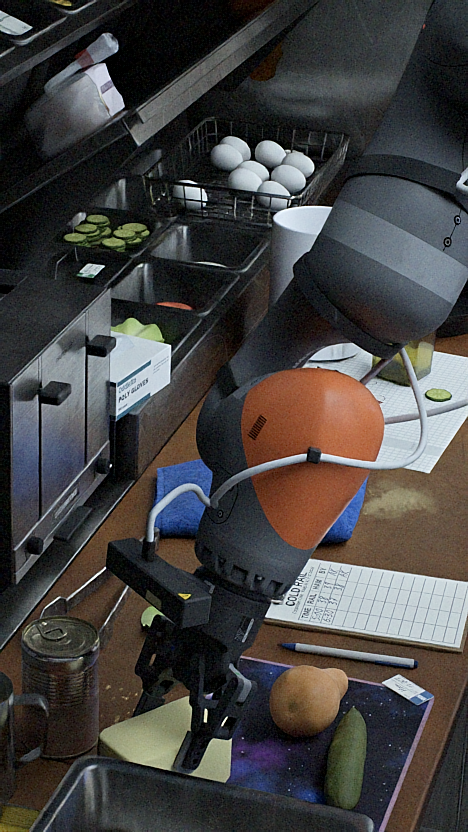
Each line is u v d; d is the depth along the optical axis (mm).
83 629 1828
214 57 2577
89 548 2199
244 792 1615
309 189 2969
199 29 3285
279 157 3182
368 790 1793
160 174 3309
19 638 2018
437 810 2148
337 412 1662
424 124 1702
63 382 2069
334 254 1669
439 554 2213
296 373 1689
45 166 2384
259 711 1906
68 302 2189
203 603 1647
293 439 1662
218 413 1731
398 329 1682
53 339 2090
